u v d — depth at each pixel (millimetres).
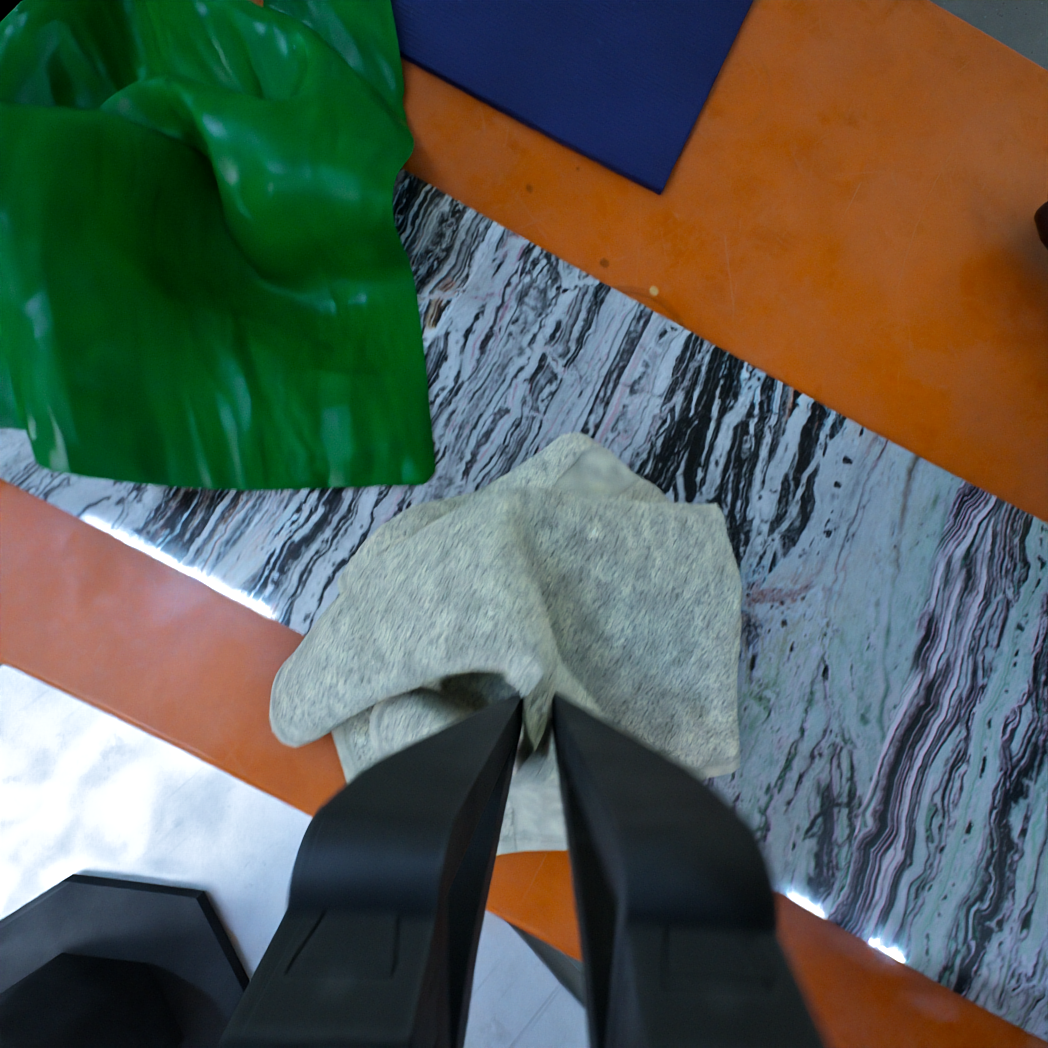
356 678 170
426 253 275
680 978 55
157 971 324
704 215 303
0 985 315
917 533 280
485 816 105
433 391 263
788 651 260
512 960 354
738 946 59
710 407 279
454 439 260
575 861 98
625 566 200
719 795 74
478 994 349
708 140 312
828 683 260
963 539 282
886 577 273
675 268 295
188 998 324
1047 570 285
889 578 274
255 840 349
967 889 250
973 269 318
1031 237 326
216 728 228
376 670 164
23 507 235
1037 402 306
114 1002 296
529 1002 351
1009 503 293
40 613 229
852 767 254
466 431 261
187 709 228
